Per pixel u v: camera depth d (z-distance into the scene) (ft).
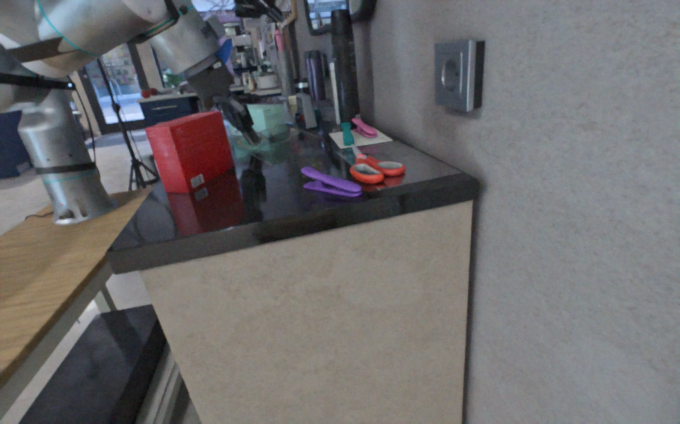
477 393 2.016
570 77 1.029
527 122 1.228
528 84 1.190
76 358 3.235
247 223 1.318
